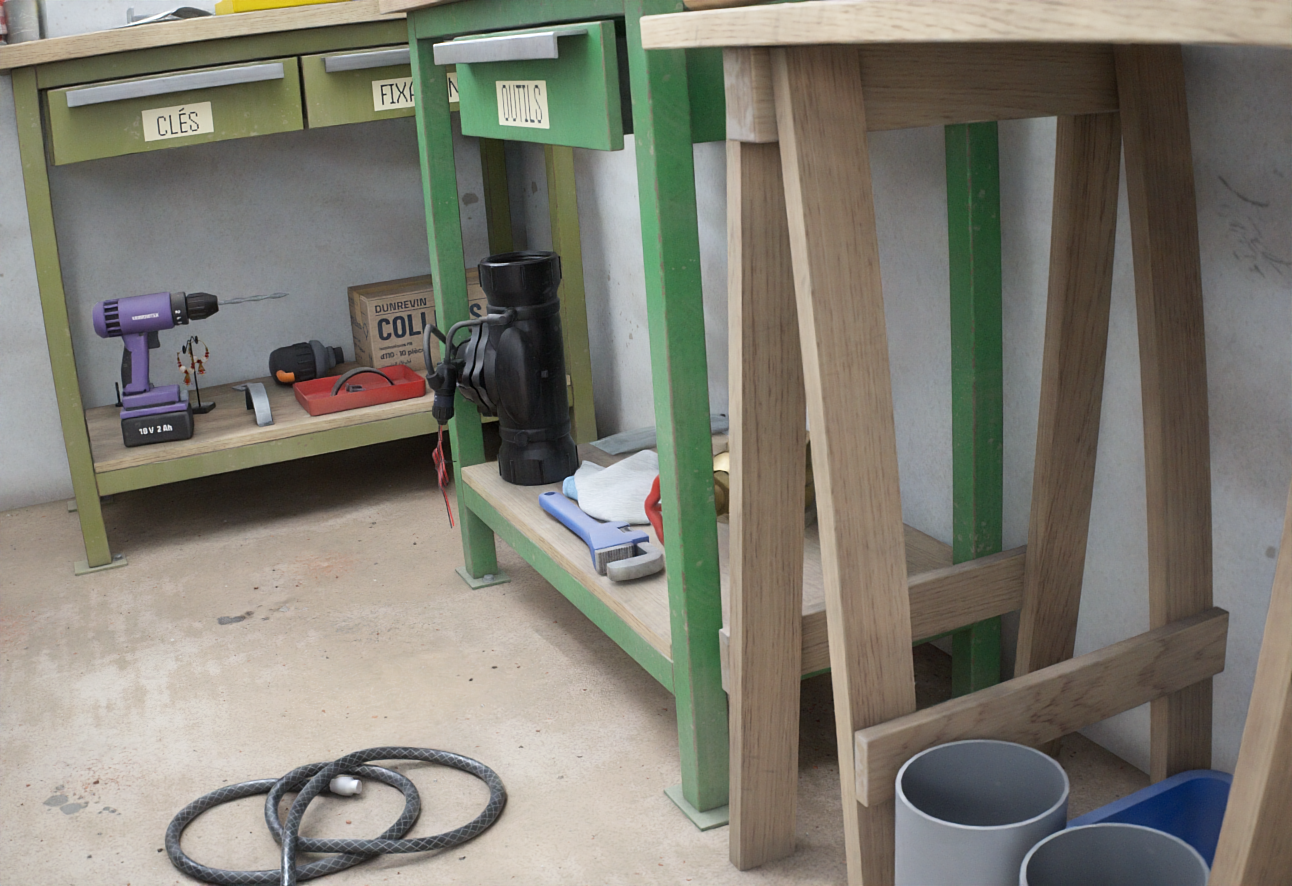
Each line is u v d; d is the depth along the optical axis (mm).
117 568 2183
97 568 2174
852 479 1006
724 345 2109
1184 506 1150
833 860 1285
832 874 1262
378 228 2719
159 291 2565
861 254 987
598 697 1654
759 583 1172
